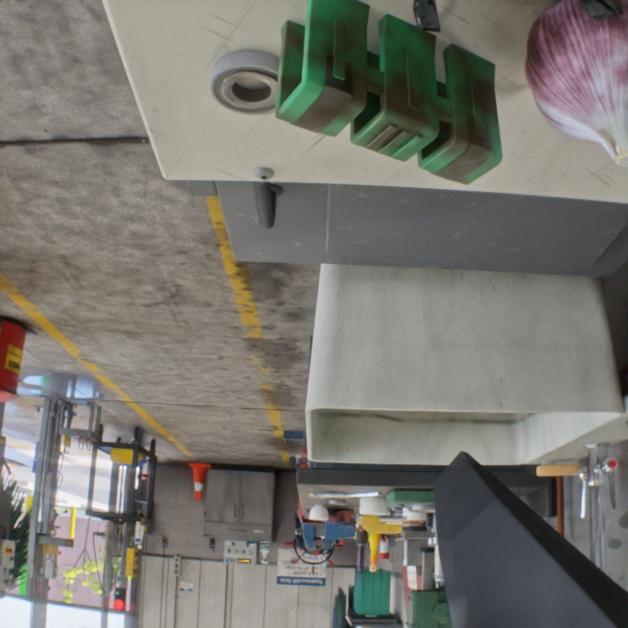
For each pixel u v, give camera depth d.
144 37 0.226
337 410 1.505
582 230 0.801
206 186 0.761
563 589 0.091
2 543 4.225
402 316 1.011
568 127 0.207
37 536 4.750
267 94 0.250
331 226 0.827
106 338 3.575
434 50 0.221
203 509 8.335
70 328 3.441
